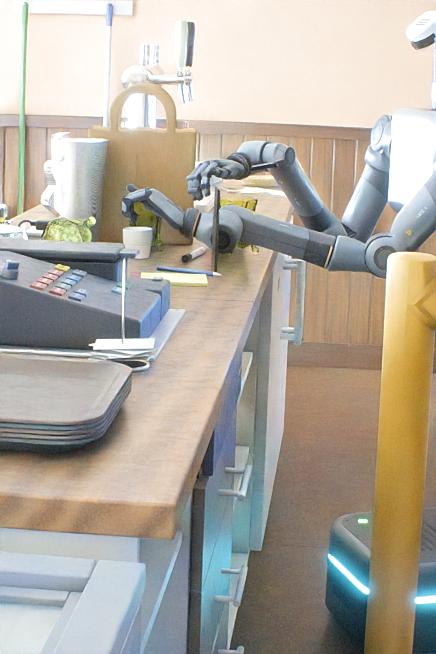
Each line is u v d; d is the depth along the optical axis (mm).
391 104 6163
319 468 4865
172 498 1503
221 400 2019
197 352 2213
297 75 6177
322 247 3083
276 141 6237
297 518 4340
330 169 6238
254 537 3685
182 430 1768
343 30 6121
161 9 6175
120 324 2156
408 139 3261
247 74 6196
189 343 2276
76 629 1254
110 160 3329
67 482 1543
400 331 2210
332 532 3509
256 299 2736
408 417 2233
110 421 1715
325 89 6177
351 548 3389
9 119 6307
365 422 5482
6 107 6320
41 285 2186
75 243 2483
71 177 3212
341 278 6325
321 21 6122
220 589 2480
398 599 2296
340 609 3453
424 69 6120
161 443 1707
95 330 2162
